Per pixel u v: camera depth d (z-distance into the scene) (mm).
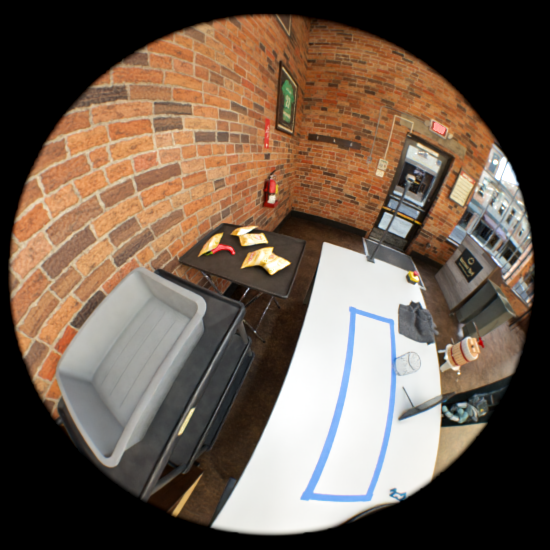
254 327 1298
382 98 878
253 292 1576
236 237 899
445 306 1453
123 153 262
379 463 167
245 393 896
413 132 1011
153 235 537
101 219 294
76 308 250
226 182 871
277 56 462
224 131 627
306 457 230
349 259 874
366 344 497
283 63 549
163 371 220
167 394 269
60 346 169
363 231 2554
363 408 326
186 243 755
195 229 785
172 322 421
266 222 1832
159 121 302
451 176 1057
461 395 287
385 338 508
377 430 259
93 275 311
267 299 1523
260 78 544
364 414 310
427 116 701
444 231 1664
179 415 237
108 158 224
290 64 640
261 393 905
